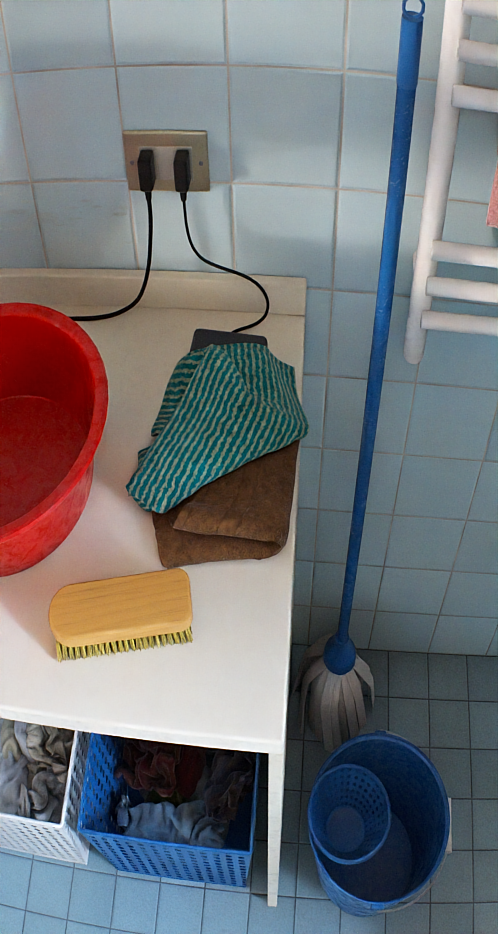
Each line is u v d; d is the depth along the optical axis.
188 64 0.922
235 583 0.937
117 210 1.082
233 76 0.929
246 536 0.935
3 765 1.582
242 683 0.871
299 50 0.897
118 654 0.891
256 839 1.626
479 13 0.744
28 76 0.941
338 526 1.534
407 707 1.774
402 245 1.079
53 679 0.875
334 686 1.607
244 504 0.953
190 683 0.872
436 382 1.251
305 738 1.742
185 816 1.493
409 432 1.336
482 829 1.617
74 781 1.440
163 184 1.040
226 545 0.938
